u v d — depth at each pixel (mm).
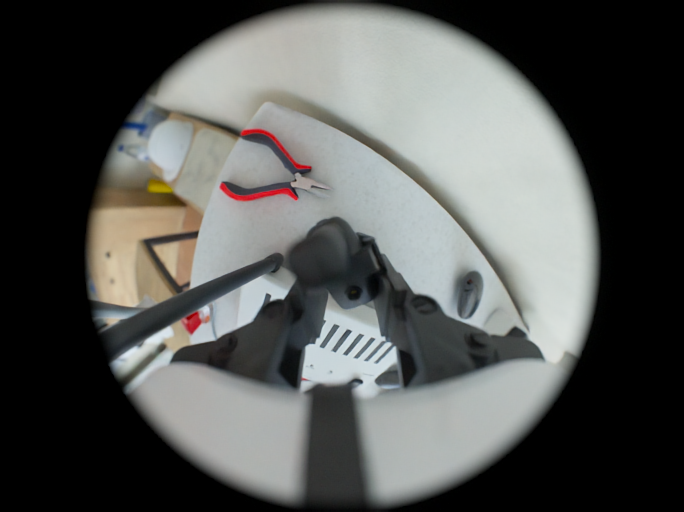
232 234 140
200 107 206
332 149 120
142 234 478
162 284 238
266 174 125
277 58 55
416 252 146
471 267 152
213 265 149
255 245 143
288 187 118
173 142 258
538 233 65
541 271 86
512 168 52
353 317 124
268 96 120
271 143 106
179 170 353
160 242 288
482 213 118
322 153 121
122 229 315
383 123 102
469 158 76
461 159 83
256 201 131
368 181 128
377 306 71
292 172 115
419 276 154
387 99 73
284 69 69
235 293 159
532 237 75
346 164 124
